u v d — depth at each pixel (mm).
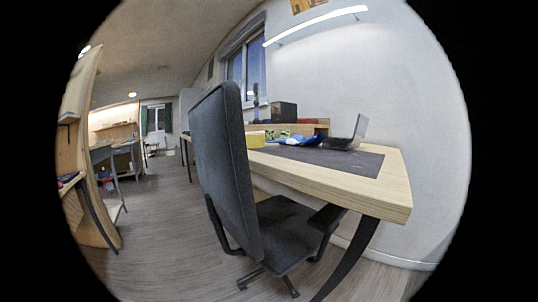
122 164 1962
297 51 922
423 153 352
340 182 188
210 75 2683
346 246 762
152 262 531
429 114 280
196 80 3978
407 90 374
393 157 312
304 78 942
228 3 998
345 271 192
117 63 1204
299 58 928
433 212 234
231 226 298
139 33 852
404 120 440
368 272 453
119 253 396
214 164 266
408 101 390
